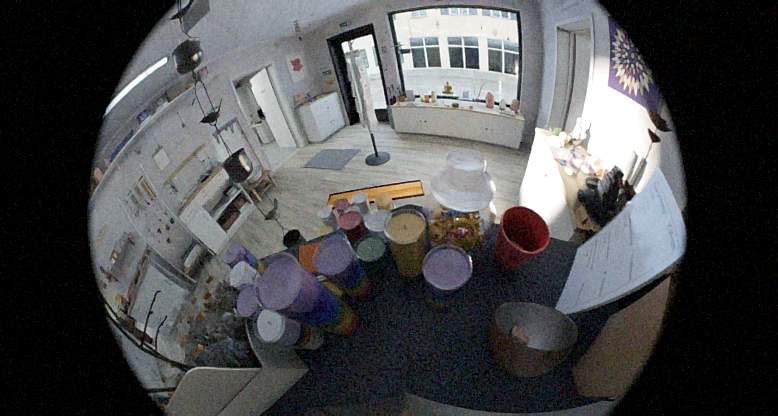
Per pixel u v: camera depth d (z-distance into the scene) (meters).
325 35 2.285
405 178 2.213
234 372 0.107
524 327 0.224
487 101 2.189
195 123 1.397
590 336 0.149
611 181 0.360
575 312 0.159
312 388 0.215
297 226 1.983
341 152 2.992
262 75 2.373
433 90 2.472
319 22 1.972
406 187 2.082
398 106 2.664
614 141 0.430
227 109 1.809
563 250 0.300
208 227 1.686
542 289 0.265
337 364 0.251
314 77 3.103
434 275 0.217
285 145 3.822
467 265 0.215
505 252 0.282
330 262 0.254
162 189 1.149
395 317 0.304
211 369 0.076
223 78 1.488
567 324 0.152
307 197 2.316
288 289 0.157
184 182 1.479
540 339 0.187
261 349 0.186
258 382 0.145
